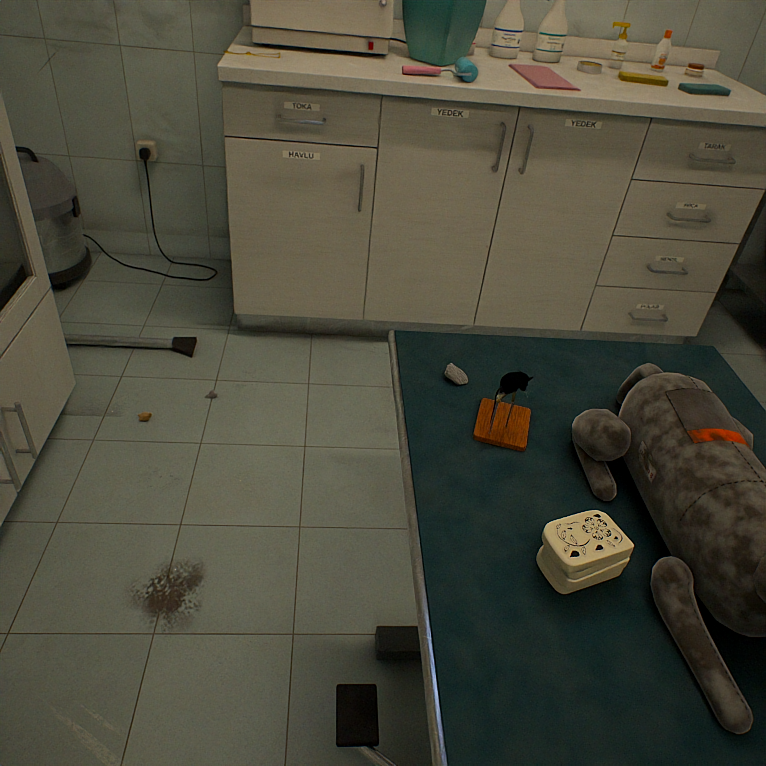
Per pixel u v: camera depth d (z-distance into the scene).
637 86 1.989
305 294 2.191
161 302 2.427
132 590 1.461
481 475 0.838
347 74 1.762
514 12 2.063
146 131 2.400
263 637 1.400
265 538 1.609
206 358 2.176
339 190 1.971
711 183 2.019
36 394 1.595
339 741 1.022
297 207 1.998
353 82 1.754
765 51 2.339
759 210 2.533
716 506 0.666
